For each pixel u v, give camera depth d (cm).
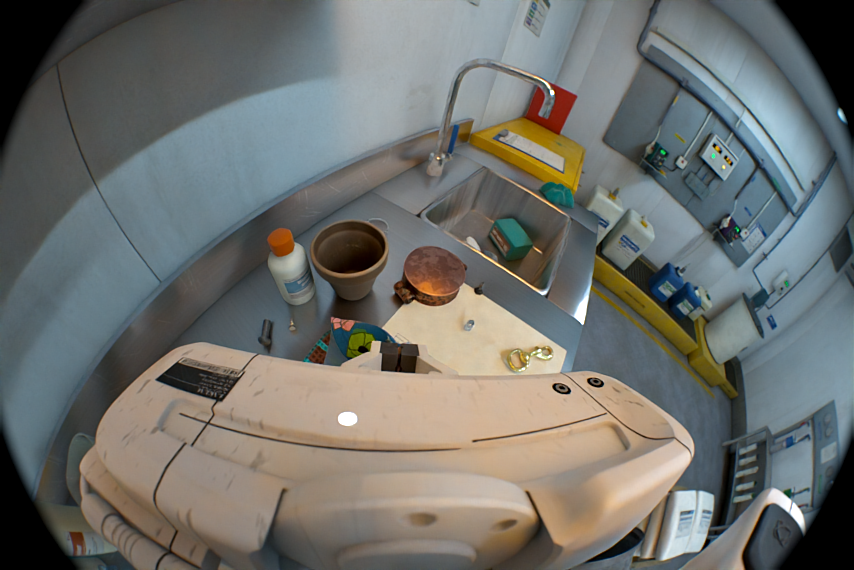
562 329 45.4
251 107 23.8
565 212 72.3
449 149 67.7
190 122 17.5
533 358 40.7
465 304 44.5
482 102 81.5
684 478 94.7
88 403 11.3
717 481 85.6
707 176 113.8
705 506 46.9
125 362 19.2
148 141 13.7
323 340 35.2
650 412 6.1
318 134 37.5
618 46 100.7
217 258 31.4
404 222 53.9
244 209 33.6
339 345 15.5
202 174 23.5
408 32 34.4
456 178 69.3
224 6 9.7
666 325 168.9
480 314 43.9
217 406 5.1
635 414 6.5
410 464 5.3
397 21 30.5
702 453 106.5
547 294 51.5
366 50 31.6
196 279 29.1
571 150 115.6
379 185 60.6
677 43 62.8
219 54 14.5
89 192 8.9
